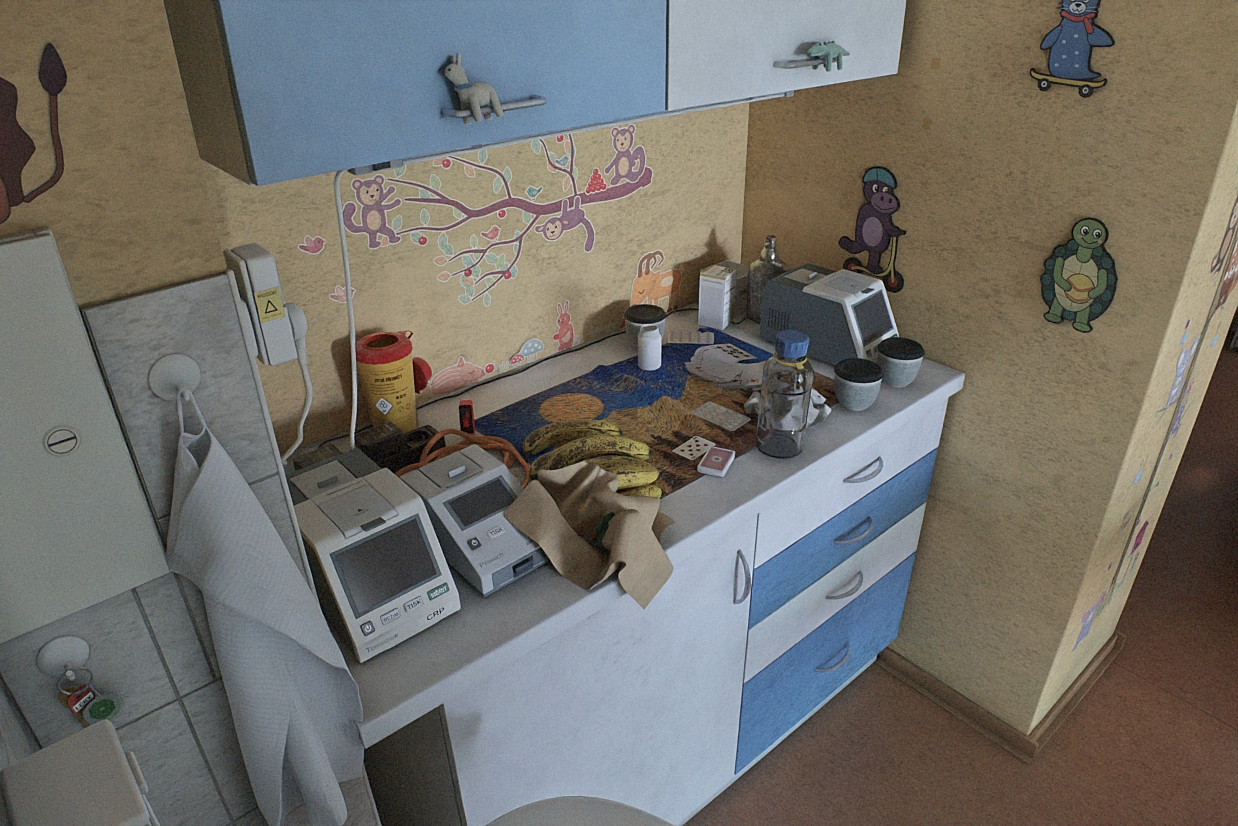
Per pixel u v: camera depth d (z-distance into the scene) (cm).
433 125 98.2
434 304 153.7
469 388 164.4
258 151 86.1
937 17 149.2
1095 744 191.8
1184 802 177.6
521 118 105.8
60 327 60.9
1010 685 187.8
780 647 164.3
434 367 158.9
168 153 63.1
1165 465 178.7
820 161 179.5
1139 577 242.2
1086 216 141.5
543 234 164.1
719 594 140.5
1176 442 177.7
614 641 125.1
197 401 71.0
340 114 90.4
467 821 117.7
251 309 84.9
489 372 167.9
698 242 194.9
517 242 160.8
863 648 194.8
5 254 56.8
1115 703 202.1
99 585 70.0
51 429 62.9
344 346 144.6
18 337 59.2
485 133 103.2
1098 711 200.1
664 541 123.6
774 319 178.1
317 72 87.0
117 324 64.4
